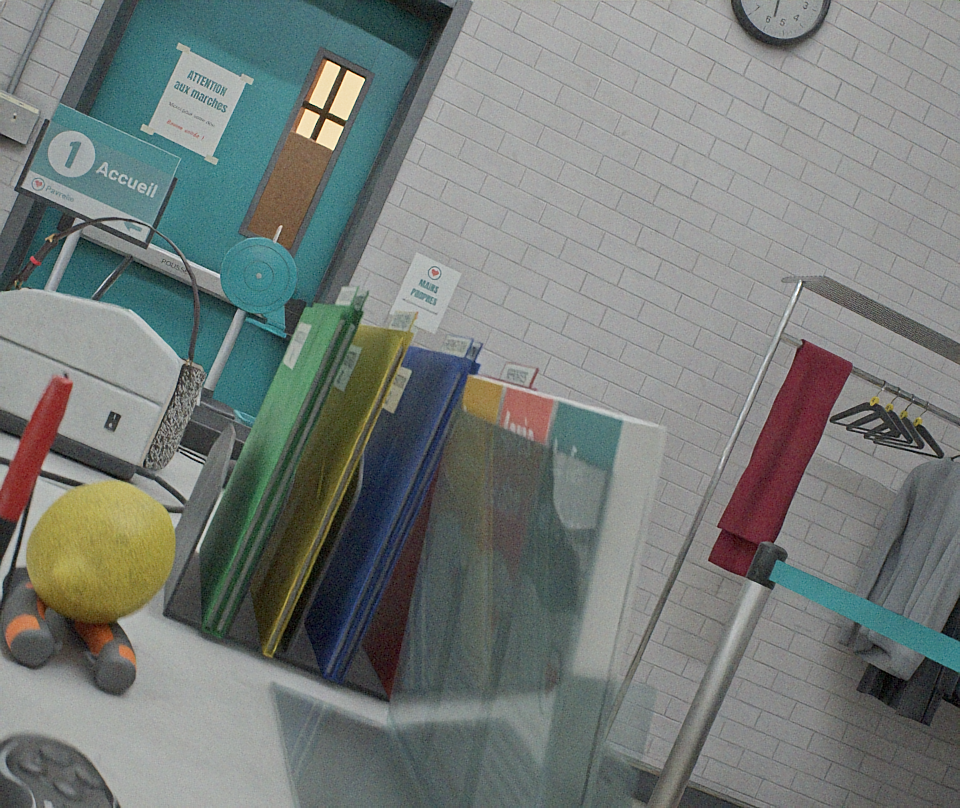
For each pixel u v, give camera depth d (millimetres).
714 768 4780
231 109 4491
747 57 4594
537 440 667
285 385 1058
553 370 4543
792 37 4608
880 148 4720
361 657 1032
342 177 4584
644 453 550
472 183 4436
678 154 4572
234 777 655
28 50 4106
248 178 4521
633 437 549
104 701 682
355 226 4424
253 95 4502
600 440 571
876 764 4909
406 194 4395
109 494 737
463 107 4410
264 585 1033
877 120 4709
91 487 747
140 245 3223
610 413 596
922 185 4763
